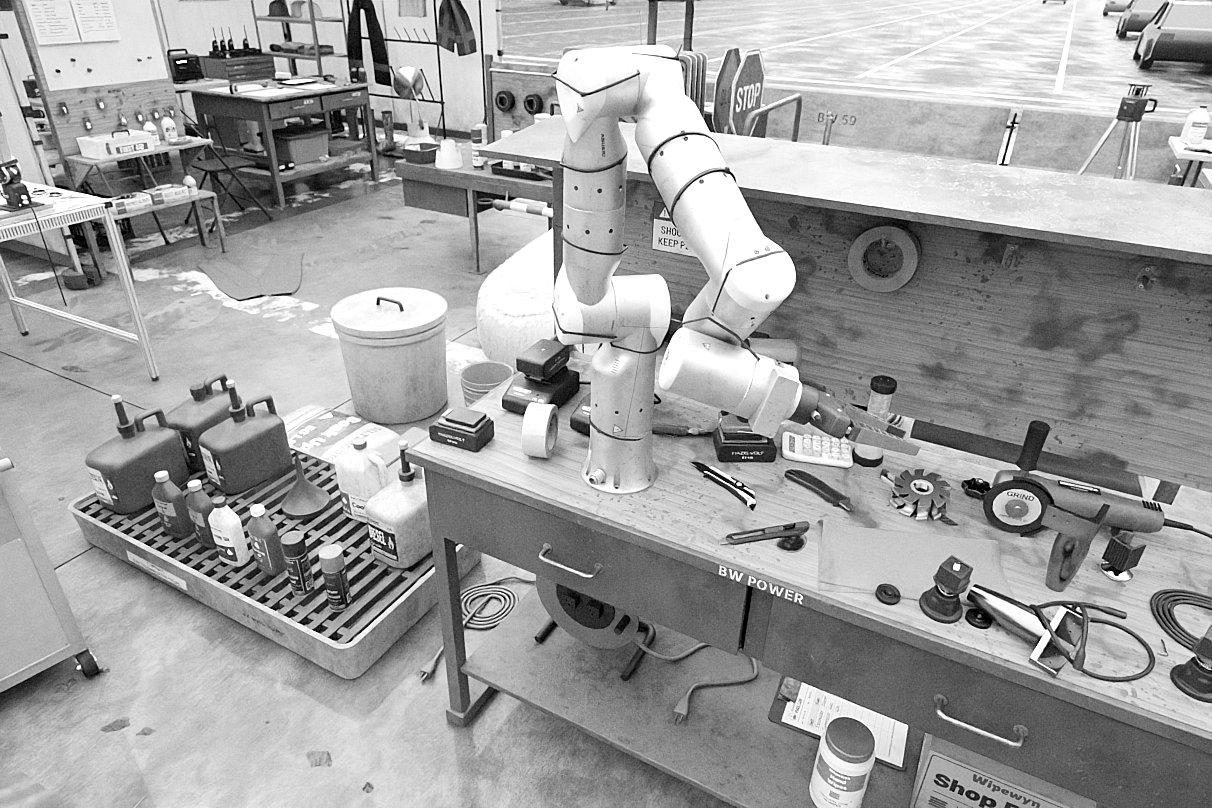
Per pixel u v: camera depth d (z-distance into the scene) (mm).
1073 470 2120
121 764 1958
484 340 3942
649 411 1490
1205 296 1347
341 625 2194
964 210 1260
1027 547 1415
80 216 3207
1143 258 1367
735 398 1128
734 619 1410
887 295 1611
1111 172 6661
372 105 8943
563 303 1343
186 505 2662
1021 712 1201
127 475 2553
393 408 3382
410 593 2303
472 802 1889
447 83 8328
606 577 1527
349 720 2086
